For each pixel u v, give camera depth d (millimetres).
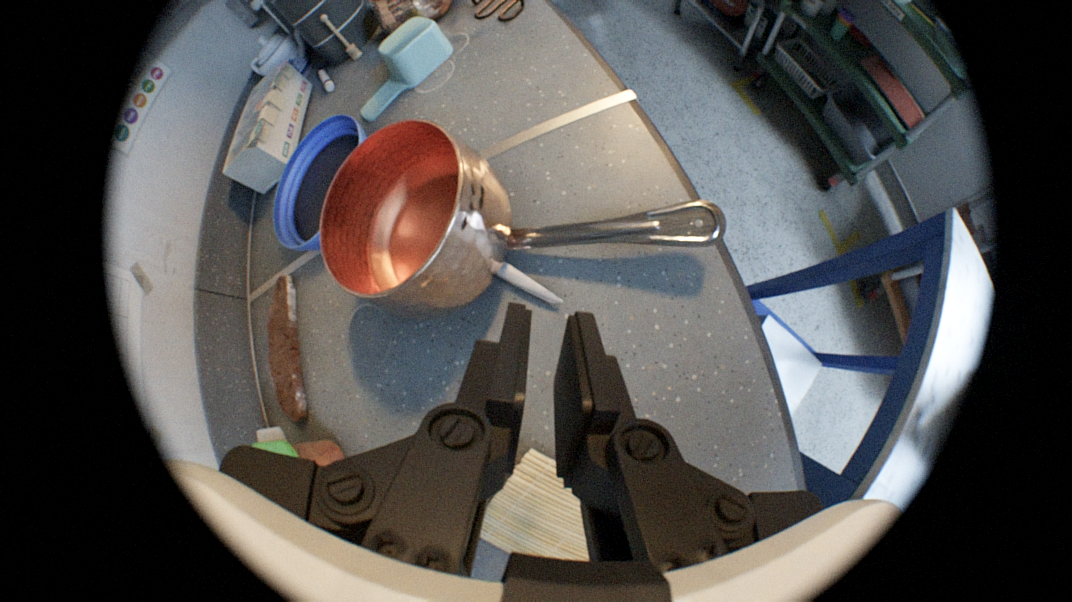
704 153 1179
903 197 779
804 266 954
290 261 287
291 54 365
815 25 679
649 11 1517
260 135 268
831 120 861
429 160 242
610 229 200
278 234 264
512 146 265
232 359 221
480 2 365
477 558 157
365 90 350
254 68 350
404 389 218
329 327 249
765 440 154
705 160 1169
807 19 693
